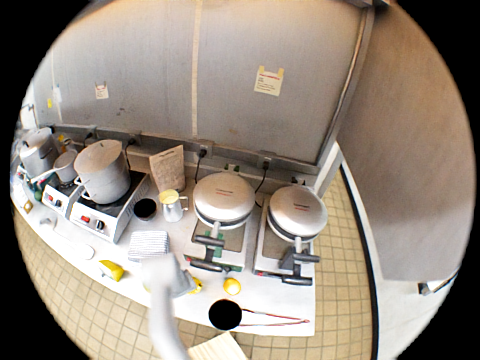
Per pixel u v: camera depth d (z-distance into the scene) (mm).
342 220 2169
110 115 906
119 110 879
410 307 833
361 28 455
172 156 876
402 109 356
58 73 693
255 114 812
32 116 953
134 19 543
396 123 385
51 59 598
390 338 840
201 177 1086
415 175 304
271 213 679
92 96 825
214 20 559
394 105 391
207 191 684
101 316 1010
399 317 897
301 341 1144
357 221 2141
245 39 602
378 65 456
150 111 868
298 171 945
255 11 519
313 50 586
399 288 1080
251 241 854
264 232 788
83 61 667
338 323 1249
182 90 778
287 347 1106
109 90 798
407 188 327
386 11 313
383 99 446
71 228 709
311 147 873
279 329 569
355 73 603
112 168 691
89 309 1007
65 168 745
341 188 2625
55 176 807
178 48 647
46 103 856
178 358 156
